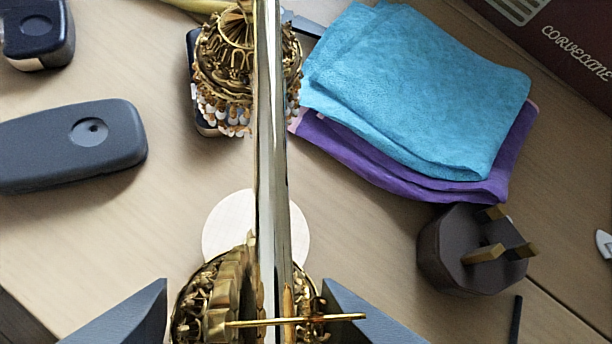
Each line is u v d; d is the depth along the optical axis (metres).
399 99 0.217
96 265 0.159
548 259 0.212
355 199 0.201
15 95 0.183
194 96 0.191
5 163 0.153
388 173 0.203
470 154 0.193
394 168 0.203
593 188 0.244
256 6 0.057
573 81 0.278
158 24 0.222
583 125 0.268
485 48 0.281
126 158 0.167
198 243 0.173
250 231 0.152
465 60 0.244
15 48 0.177
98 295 0.155
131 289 0.158
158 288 0.061
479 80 0.239
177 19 0.226
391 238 0.196
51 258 0.157
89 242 0.162
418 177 0.199
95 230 0.165
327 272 0.180
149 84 0.203
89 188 0.172
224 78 0.089
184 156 0.190
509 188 0.228
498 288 0.171
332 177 0.203
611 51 0.250
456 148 0.201
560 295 0.204
